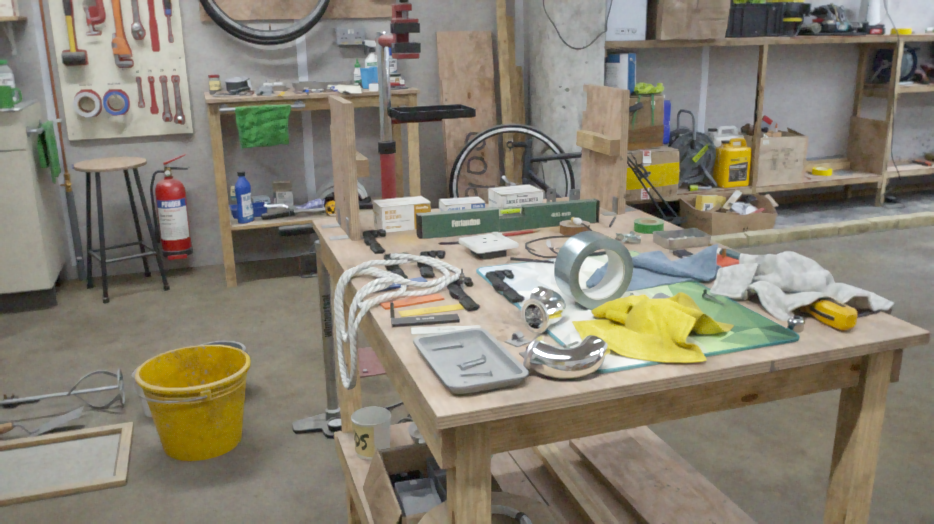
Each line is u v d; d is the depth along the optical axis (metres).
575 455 1.791
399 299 1.296
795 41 4.673
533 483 1.686
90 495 2.203
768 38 4.611
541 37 4.333
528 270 1.418
